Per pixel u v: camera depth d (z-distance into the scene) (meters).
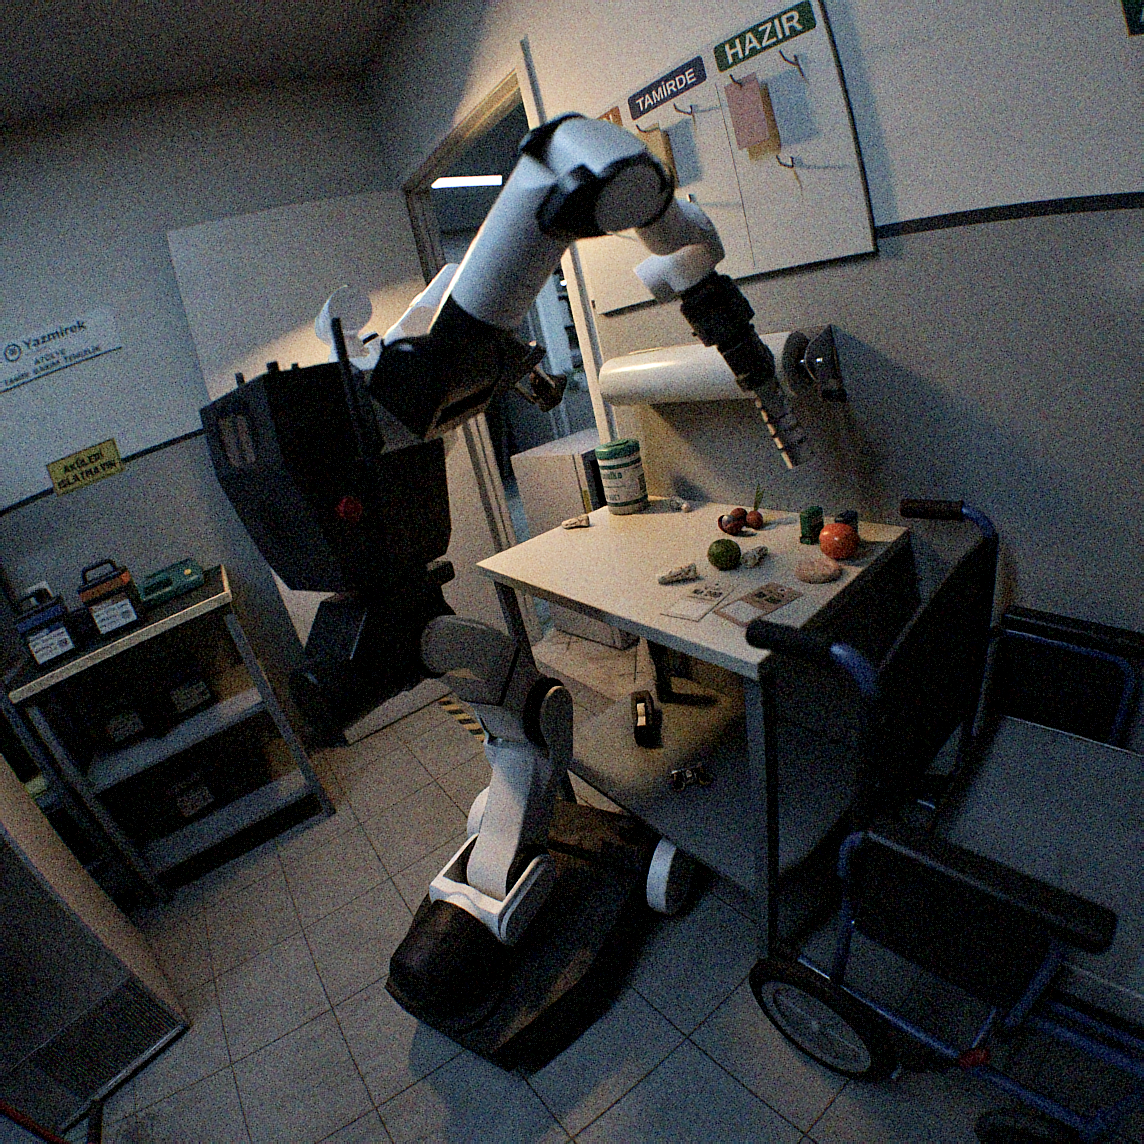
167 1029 0.960
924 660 0.649
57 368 1.347
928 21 0.505
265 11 1.130
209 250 1.483
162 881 1.422
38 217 1.179
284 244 1.621
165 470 1.642
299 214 1.621
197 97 1.376
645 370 1.109
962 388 0.743
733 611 0.792
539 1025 0.870
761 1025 0.879
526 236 0.487
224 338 1.586
